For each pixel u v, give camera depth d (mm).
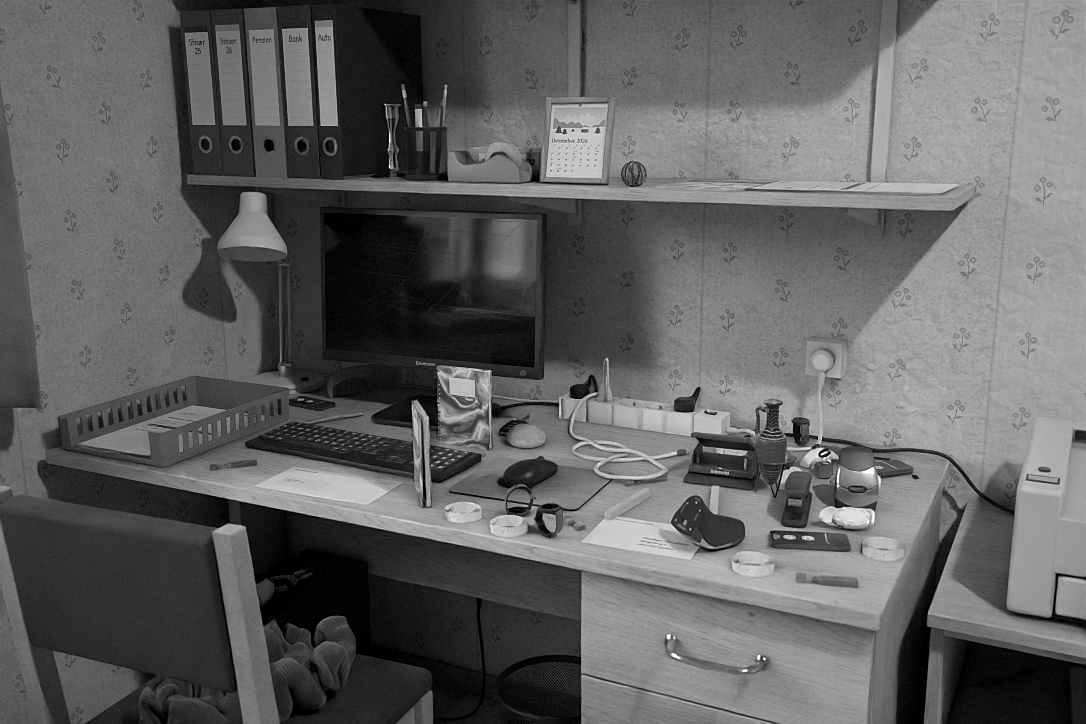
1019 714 1734
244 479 1826
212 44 2128
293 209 2504
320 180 2076
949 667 1654
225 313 2423
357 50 2053
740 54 1965
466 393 1967
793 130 1950
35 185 1965
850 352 1987
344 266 2178
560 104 1908
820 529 1596
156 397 2267
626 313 2175
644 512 1666
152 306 2233
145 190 2188
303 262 2523
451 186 1947
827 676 1402
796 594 1384
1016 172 1801
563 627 2404
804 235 1980
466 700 2524
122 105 2118
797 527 1598
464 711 2478
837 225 1950
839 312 1981
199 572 1308
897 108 1863
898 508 1679
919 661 1857
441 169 2020
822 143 1932
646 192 1780
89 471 1948
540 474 1763
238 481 1816
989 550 1720
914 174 1873
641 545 1537
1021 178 1799
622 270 2159
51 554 1404
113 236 2129
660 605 1492
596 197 1822
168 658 1384
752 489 1764
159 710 1549
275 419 2137
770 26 1931
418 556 2340
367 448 1930
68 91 2008
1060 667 1878
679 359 2143
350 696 1697
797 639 1410
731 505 1693
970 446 1925
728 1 1955
